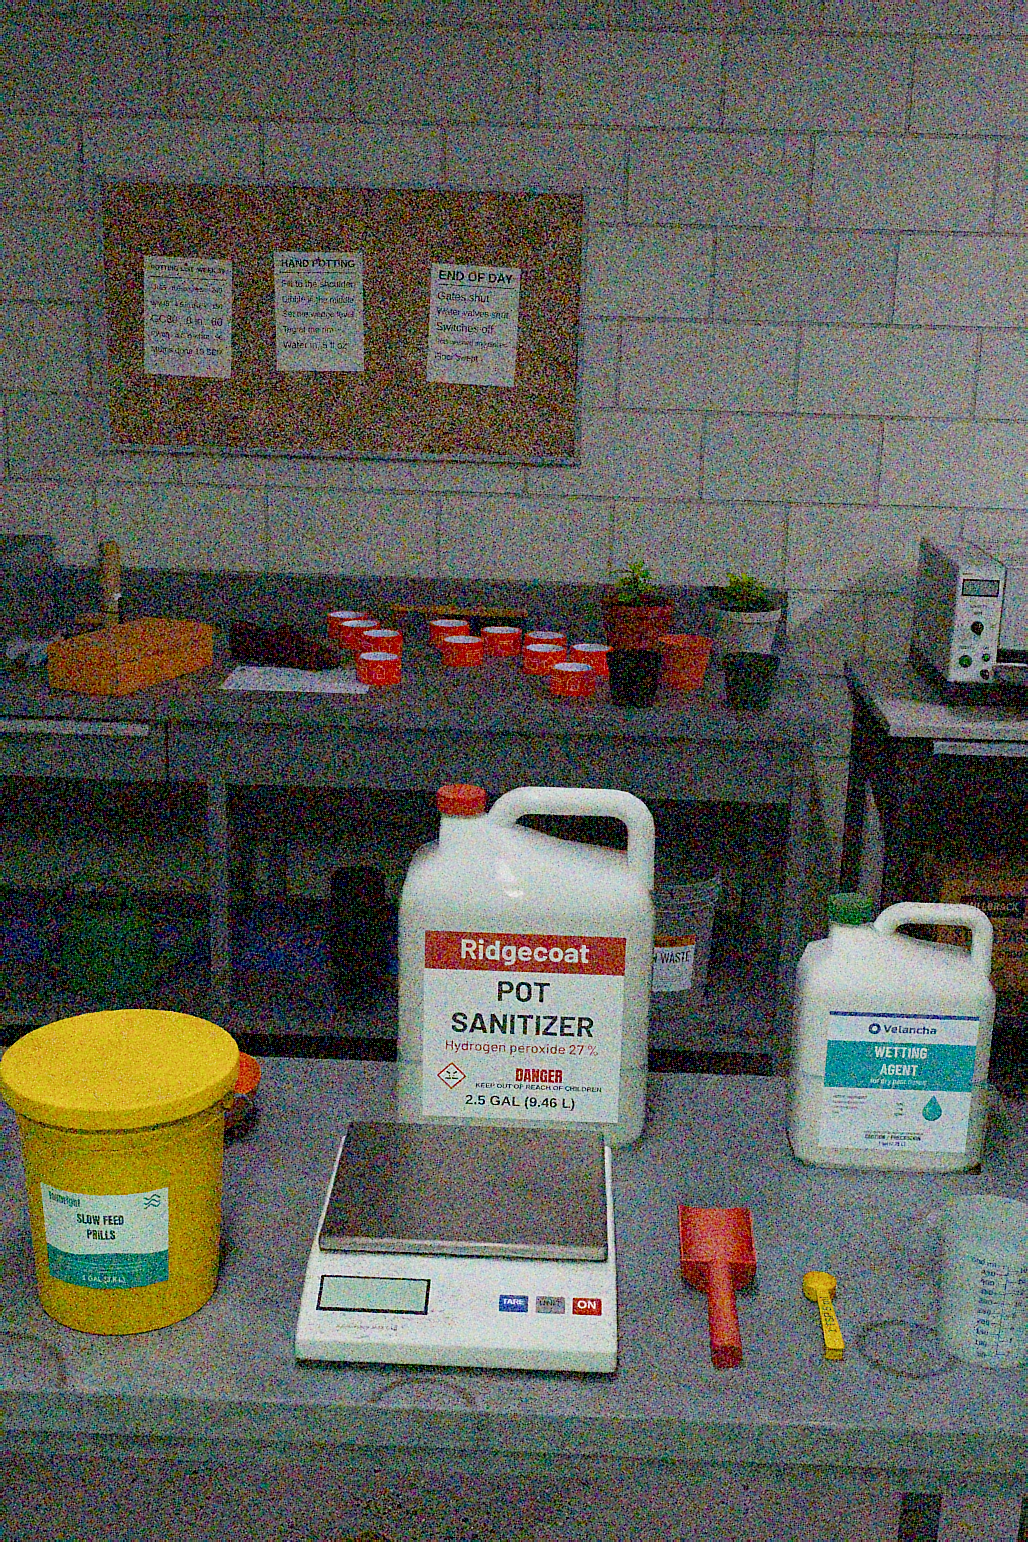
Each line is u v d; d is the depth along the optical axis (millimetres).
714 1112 1862
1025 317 3927
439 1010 1725
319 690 3507
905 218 3878
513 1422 1367
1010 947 3829
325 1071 1932
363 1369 1410
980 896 3795
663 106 3832
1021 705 3721
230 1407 1372
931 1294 1537
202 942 4010
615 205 3892
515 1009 1722
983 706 3703
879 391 3982
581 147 3861
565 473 4057
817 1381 1411
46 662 3687
